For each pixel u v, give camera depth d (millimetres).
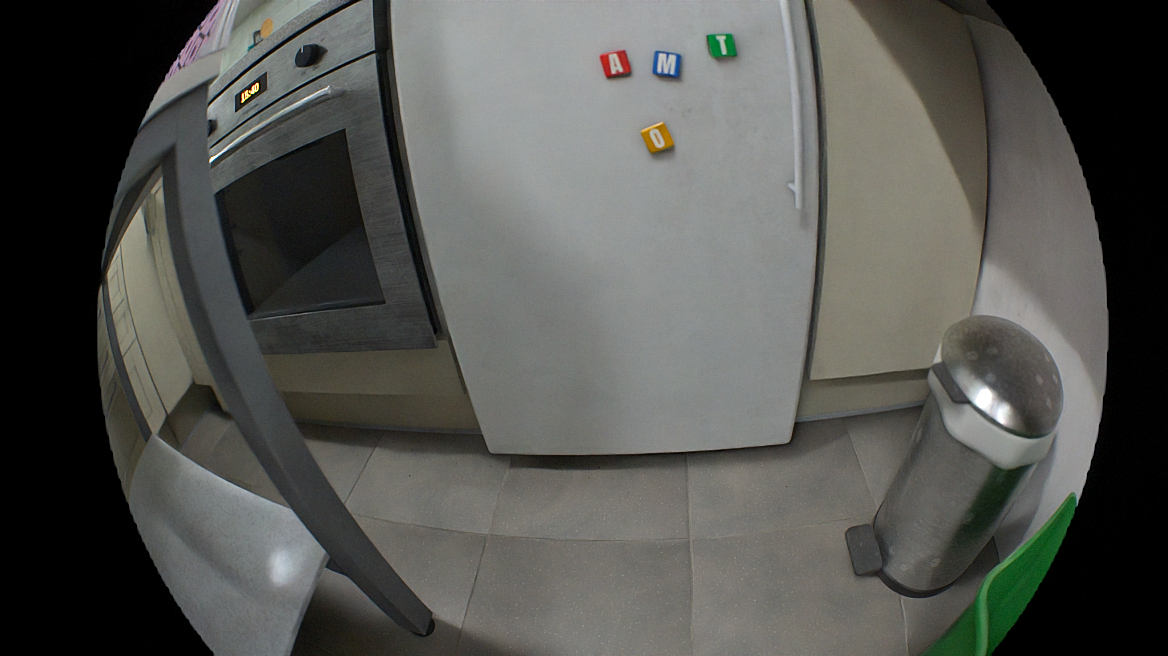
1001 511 332
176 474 489
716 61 474
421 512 765
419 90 513
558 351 703
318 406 979
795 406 724
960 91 441
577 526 725
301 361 824
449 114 531
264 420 318
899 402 832
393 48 482
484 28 468
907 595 463
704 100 503
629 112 520
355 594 588
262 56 454
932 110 478
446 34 471
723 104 502
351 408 964
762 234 584
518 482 824
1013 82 306
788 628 496
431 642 523
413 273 652
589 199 582
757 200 561
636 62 485
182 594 234
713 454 833
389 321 699
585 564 657
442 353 774
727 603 560
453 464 875
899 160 534
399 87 511
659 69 480
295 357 820
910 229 586
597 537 702
